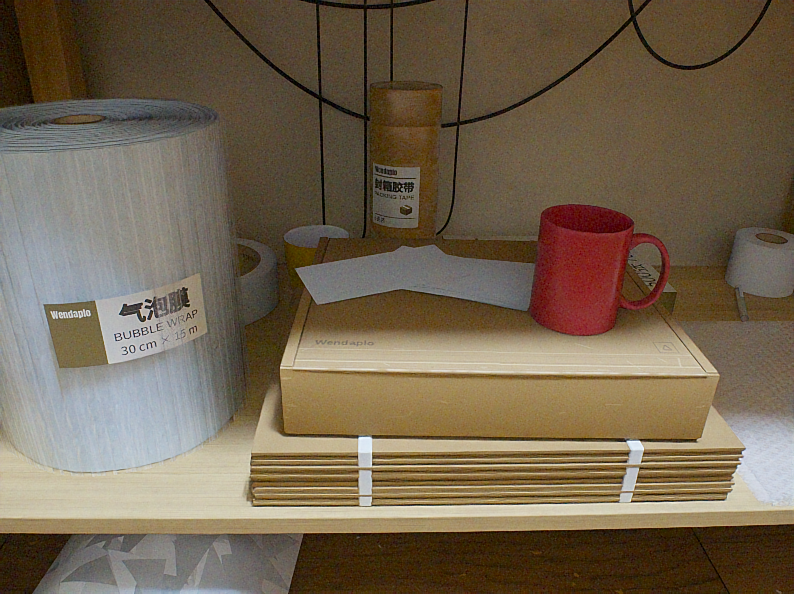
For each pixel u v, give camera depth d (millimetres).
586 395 525
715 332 857
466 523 554
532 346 551
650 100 994
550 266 556
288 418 535
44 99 862
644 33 949
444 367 518
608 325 572
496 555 712
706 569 697
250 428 652
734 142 1028
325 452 529
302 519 545
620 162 1037
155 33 926
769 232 994
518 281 657
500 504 563
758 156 1040
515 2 925
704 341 834
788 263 935
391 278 659
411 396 525
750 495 577
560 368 520
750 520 566
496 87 978
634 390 523
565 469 547
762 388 736
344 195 1046
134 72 949
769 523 568
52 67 844
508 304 613
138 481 578
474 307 616
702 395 525
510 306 619
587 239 528
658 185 1056
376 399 527
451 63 960
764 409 698
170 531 547
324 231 893
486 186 1048
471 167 1033
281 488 546
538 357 535
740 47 962
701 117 1008
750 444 643
